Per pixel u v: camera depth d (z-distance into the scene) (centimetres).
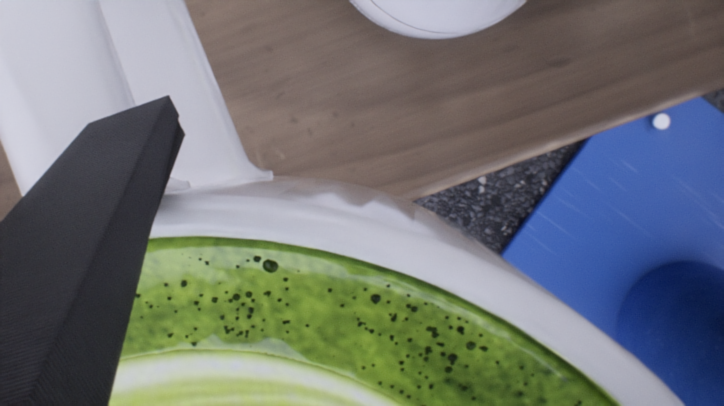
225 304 8.9
